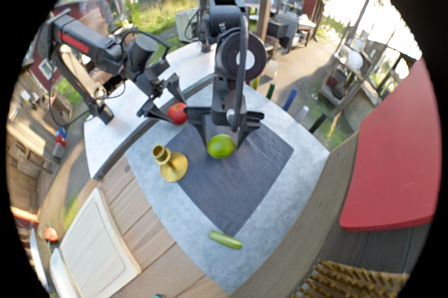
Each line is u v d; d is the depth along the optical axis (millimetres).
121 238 227
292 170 312
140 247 228
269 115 385
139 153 330
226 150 280
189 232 253
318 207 211
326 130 1408
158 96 304
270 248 236
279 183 298
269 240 244
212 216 268
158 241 240
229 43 115
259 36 1175
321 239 138
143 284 184
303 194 285
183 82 419
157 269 209
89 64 1035
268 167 314
